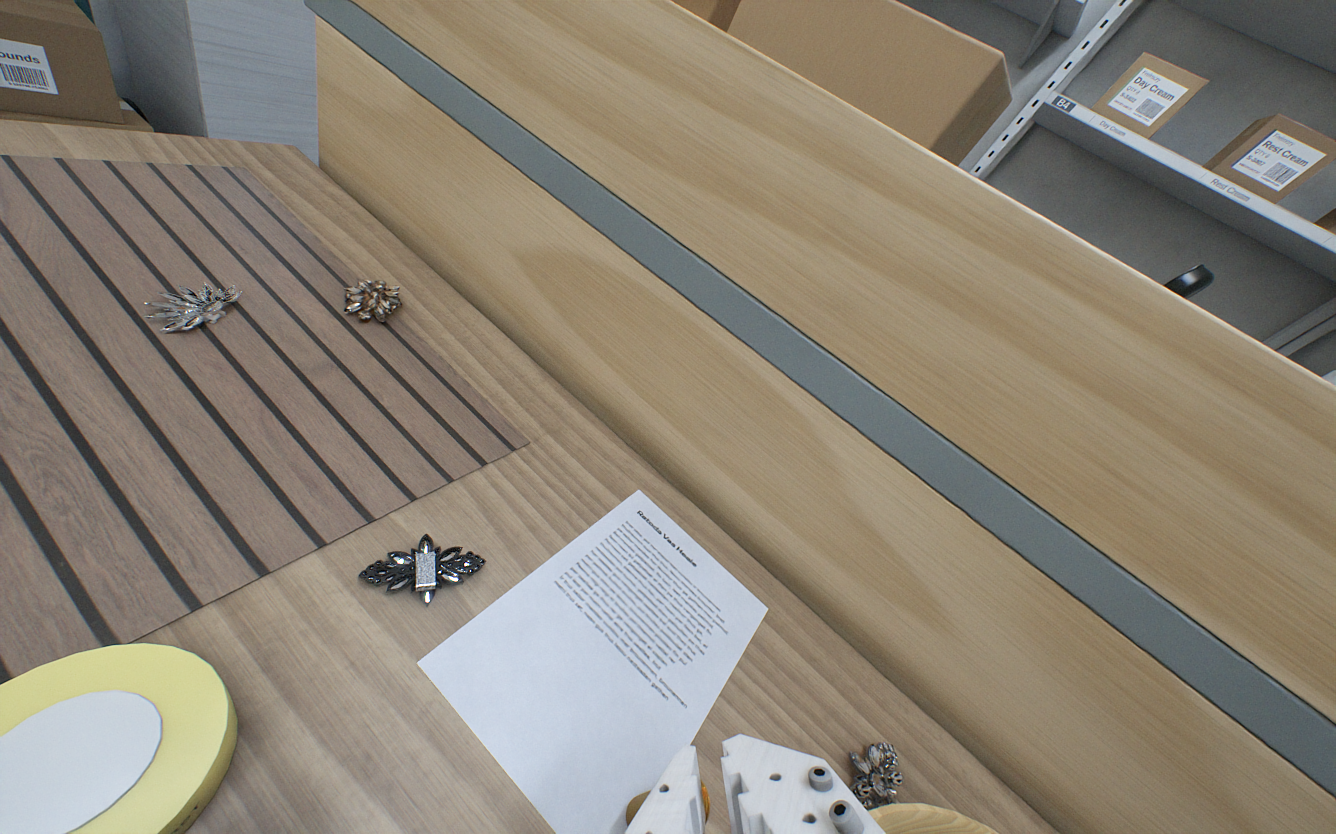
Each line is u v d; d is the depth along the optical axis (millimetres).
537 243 380
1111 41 1530
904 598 315
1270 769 237
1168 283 559
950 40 309
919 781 284
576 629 262
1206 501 214
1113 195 1652
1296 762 230
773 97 250
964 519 275
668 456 385
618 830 208
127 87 1382
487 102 357
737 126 265
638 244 328
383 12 380
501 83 342
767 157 262
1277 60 1373
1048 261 214
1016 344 231
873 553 315
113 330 272
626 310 355
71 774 140
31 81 1000
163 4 1117
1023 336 228
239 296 319
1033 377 232
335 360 322
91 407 239
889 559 310
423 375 346
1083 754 286
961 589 291
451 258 446
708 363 332
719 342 321
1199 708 244
